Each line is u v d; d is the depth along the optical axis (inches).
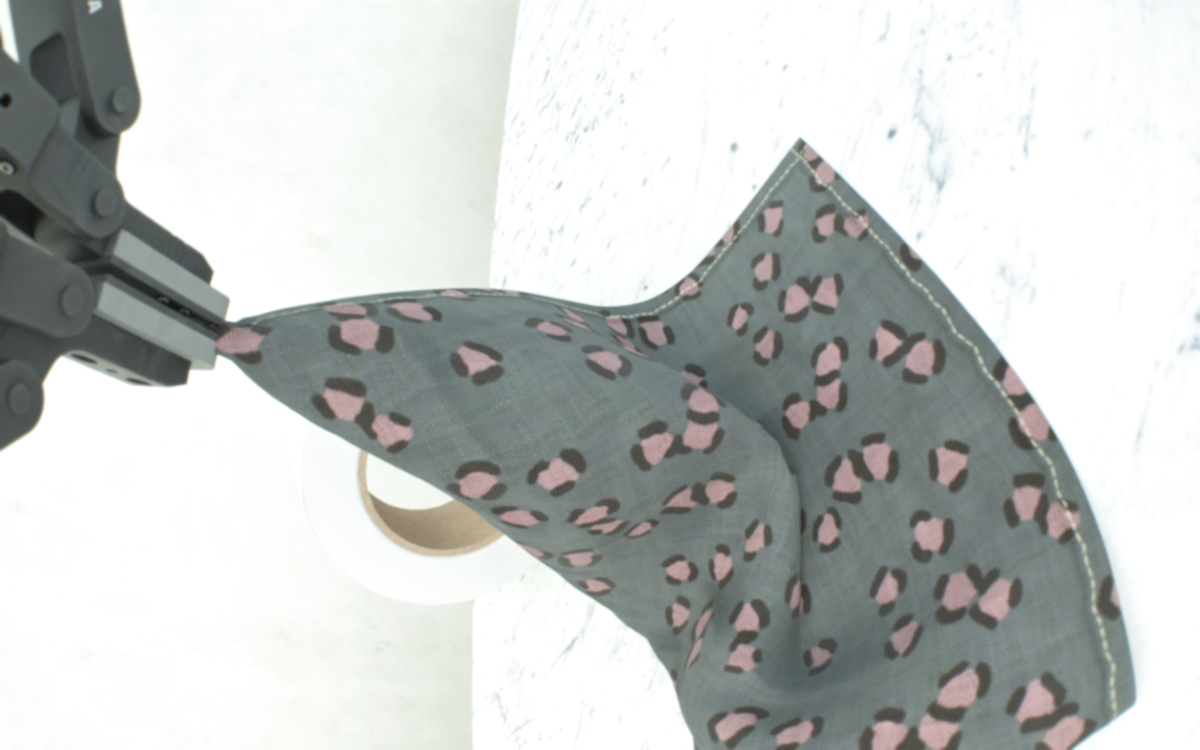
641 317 9.26
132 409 14.26
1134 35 4.02
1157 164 3.97
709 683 6.22
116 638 12.44
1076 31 4.63
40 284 2.88
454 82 23.06
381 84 21.14
